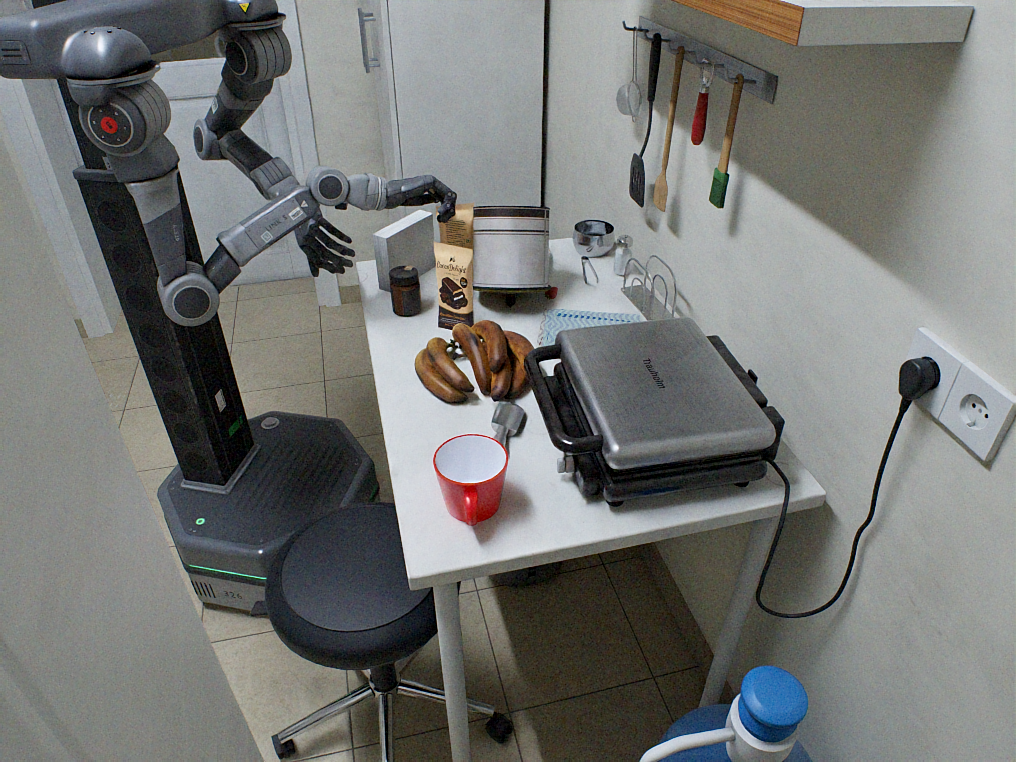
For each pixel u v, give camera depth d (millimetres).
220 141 1510
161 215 1105
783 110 1035
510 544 945
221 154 1536
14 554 173
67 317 229
